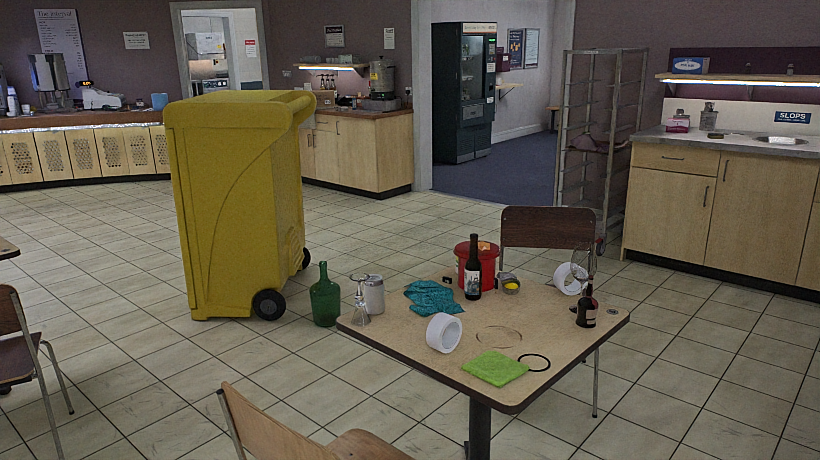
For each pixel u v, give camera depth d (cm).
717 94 401.0
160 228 520.4
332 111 596.5
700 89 407.5
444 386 273.1
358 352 304.8
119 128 671.7
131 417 255.9
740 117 394.9
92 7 711.1
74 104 731.5
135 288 392.5
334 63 643.8
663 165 382.3
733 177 355.4
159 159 689.0
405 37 584.0
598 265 412.2
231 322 341.1
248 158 311.1
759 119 387.5
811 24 359.4
